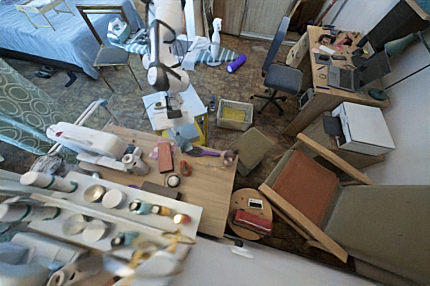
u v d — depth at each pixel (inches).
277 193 44.44
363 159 49.73
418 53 46.53
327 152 47.11
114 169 30.48
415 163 40.75
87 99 85.13
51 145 35.00
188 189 30.23
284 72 70.61
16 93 24.21
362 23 73.27
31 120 25.92
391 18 51.43
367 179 44.31
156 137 35.93
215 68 102.13
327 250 38.32
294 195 44.99
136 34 54.42
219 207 28.75
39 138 32.39
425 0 38.84
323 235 36.61
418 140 41.30
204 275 9.55
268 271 15.55
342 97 51.26
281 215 47.28
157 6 21.49
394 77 51.75
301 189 45.99
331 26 71.72
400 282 38.38
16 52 92.54
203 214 28.08
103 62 74.01
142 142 35.16
